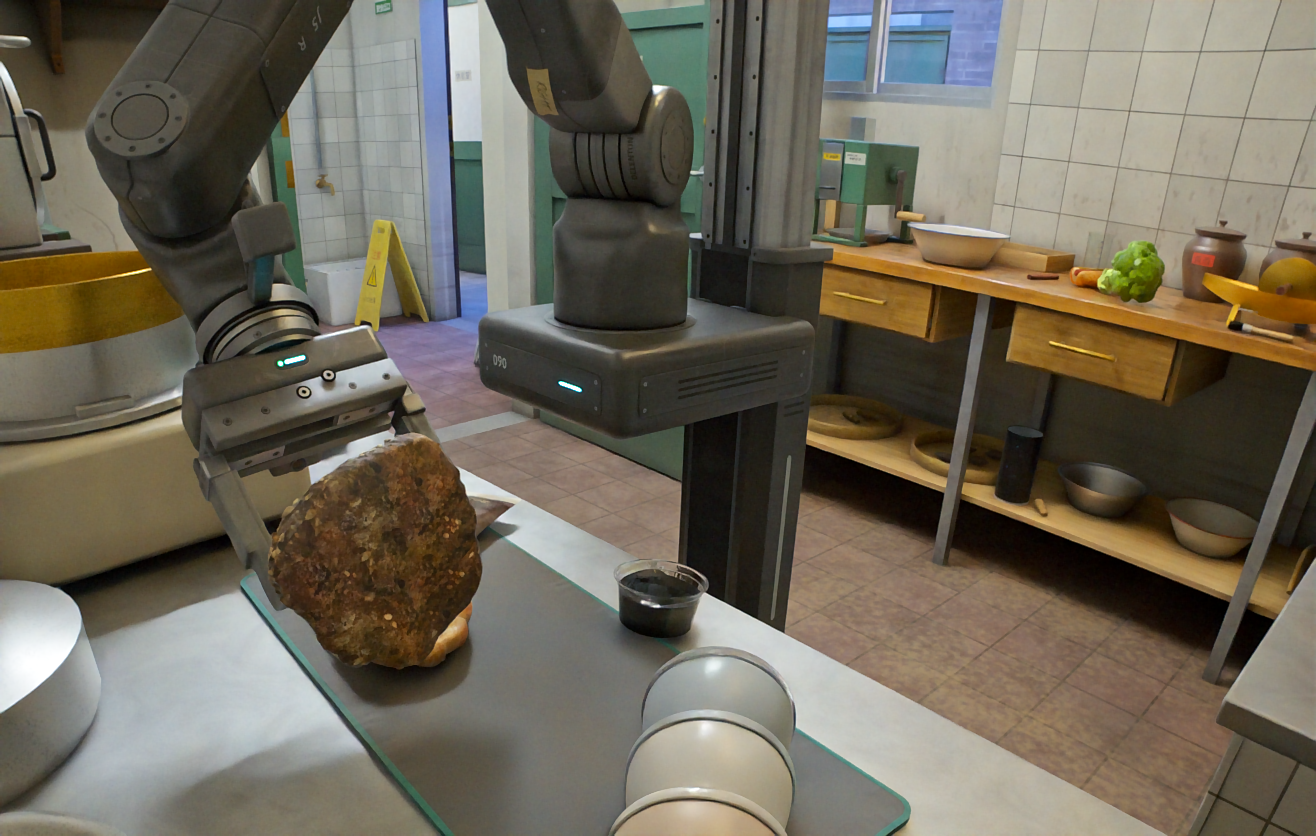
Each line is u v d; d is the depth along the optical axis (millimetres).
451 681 519
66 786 429
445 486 440
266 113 438
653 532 2652
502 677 524
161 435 598
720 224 1002
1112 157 2256
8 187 822
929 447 2750
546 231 3116
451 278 5156
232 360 433
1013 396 2750
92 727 473
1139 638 2192
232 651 546
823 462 3225
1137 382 1907
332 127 5053
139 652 542
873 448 2722
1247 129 1996
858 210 2449
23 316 542
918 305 2265
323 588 408
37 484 550
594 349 830
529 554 665
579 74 691
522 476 3019
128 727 475
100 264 701
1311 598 912
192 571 639
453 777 445
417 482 427
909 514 2835
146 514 611
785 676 540
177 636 560
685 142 847
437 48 4491
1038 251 2481
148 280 596
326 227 5297
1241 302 1792
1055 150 2364
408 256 5192
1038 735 1829
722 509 1152
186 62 396
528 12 650
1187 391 1964
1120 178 2261
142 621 575
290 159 2462
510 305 3431
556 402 892
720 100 937
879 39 2687
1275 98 1933
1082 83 2240
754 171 936
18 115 801
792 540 1185
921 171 2705
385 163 5053
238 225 387
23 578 565
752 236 973
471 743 469
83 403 589
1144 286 1893
